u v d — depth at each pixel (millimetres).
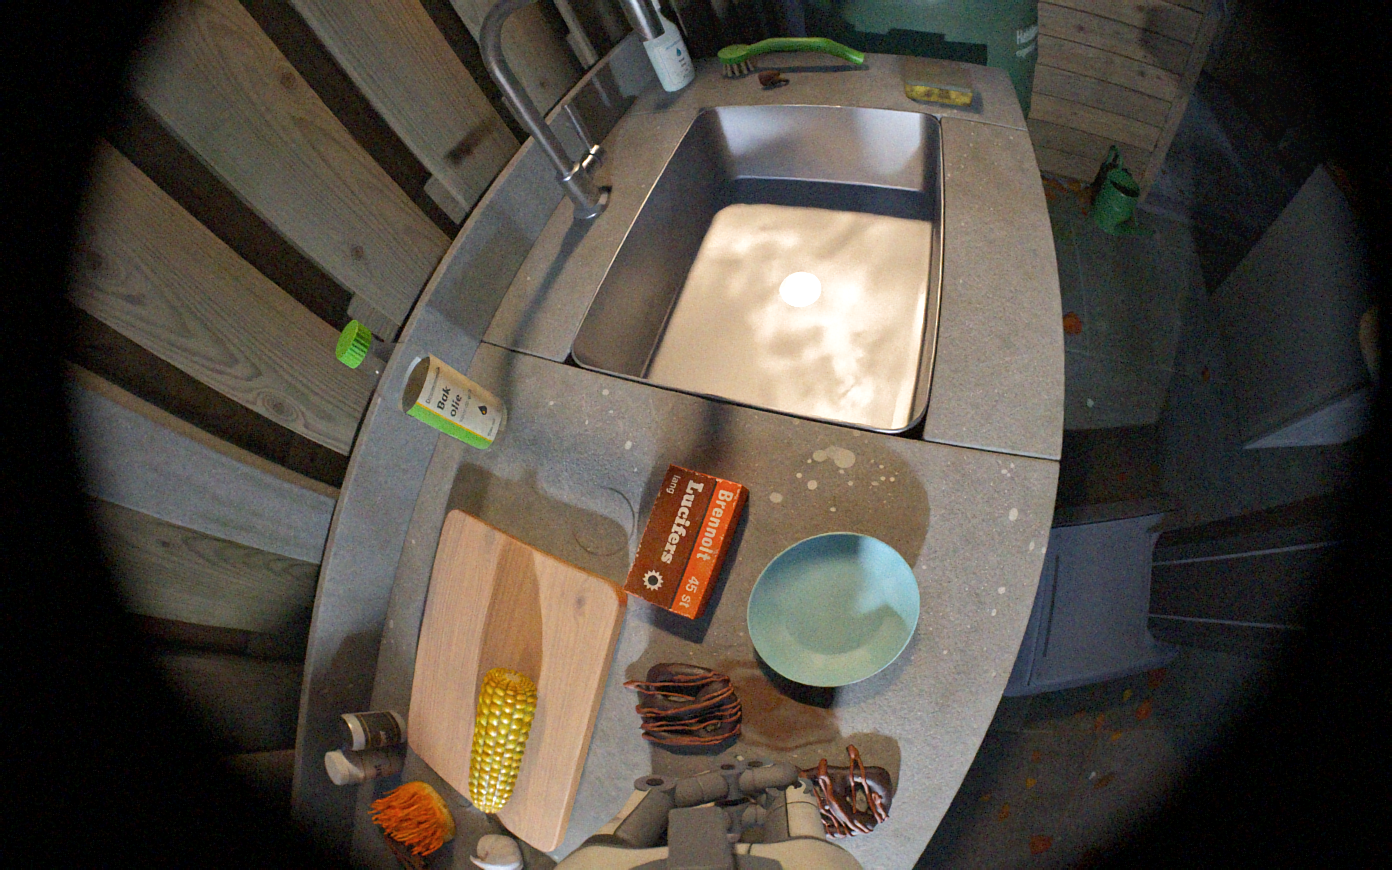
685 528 309
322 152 296
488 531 353
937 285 380
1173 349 954
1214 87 1347
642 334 569
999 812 491
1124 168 1163
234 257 226
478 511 386
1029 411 293
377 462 362
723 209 688
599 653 276
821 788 191
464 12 395
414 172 446
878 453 319
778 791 106
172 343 169
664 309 609
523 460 400
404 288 445
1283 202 877
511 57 497
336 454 376
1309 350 422
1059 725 584
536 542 355
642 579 297
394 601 355
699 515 311
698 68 678
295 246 312
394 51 330
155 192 130
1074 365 1090
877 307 537
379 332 432
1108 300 1130
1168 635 405
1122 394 983
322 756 190
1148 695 498
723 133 634
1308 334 427
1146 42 688
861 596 267
